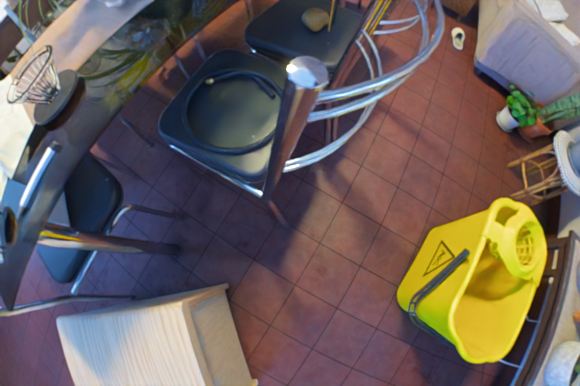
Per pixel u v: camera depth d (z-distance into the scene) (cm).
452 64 128.0
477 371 75.5
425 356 80.3
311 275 92.0
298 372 80.0
